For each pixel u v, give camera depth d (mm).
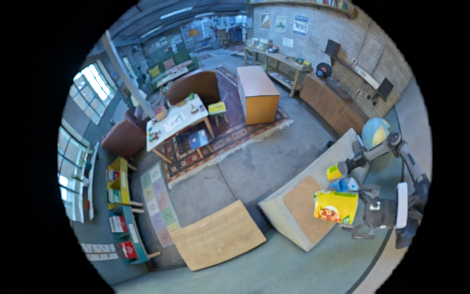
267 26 1470
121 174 1026
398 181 153
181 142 1711
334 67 1133
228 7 3140
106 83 919
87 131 502
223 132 1757
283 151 1598
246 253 739
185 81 1169
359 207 331
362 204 326
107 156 1002
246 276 391
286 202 464
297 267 291
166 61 2350
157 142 1090
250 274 399
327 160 545
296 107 2001
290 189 492
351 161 463
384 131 277
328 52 902
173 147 1677
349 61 807
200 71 1181
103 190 708
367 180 430
